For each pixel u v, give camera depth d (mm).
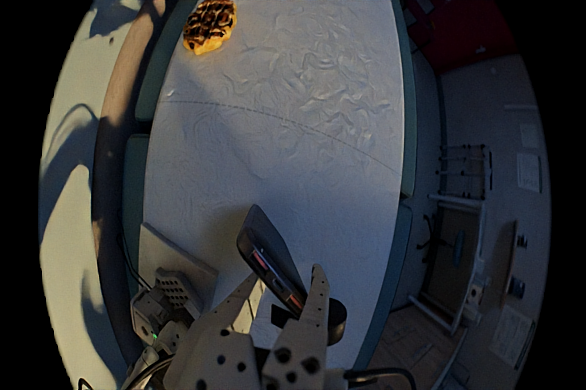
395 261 287
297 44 187
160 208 168
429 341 747
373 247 263
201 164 179
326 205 229
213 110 174
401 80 243
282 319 216
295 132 205
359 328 284
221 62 165
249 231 84
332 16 191
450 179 1218
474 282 618
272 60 183
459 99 905
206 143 177
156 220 167
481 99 533
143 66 134
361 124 228
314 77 201
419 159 1202
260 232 95
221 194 191
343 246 245
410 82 253
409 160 269
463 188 1011
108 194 120
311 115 207
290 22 178
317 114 209
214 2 119
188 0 118
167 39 126
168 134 159
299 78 196
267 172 203
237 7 151
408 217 284
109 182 120
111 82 66
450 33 516
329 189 227
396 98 243
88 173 60
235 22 148
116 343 93
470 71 576
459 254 843
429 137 1236
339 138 222
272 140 199
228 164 189
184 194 177
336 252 243
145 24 82
